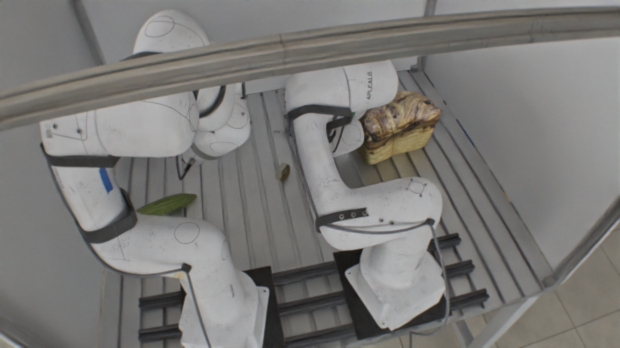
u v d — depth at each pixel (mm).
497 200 895
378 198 523
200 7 945
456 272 762
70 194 426
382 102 610
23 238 538
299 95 564
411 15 1088
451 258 804
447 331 1399
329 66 259
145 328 723
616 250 1569
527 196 826
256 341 645
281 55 245
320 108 561
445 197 906
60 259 638
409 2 1056
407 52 263
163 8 924
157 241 492
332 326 722
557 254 753
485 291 732
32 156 604
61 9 780
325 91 571
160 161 1006
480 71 916
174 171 982
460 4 935
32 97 224
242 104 629
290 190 933
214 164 993
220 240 512
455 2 956
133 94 241
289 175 963
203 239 495
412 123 905
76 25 858
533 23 264
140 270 505
